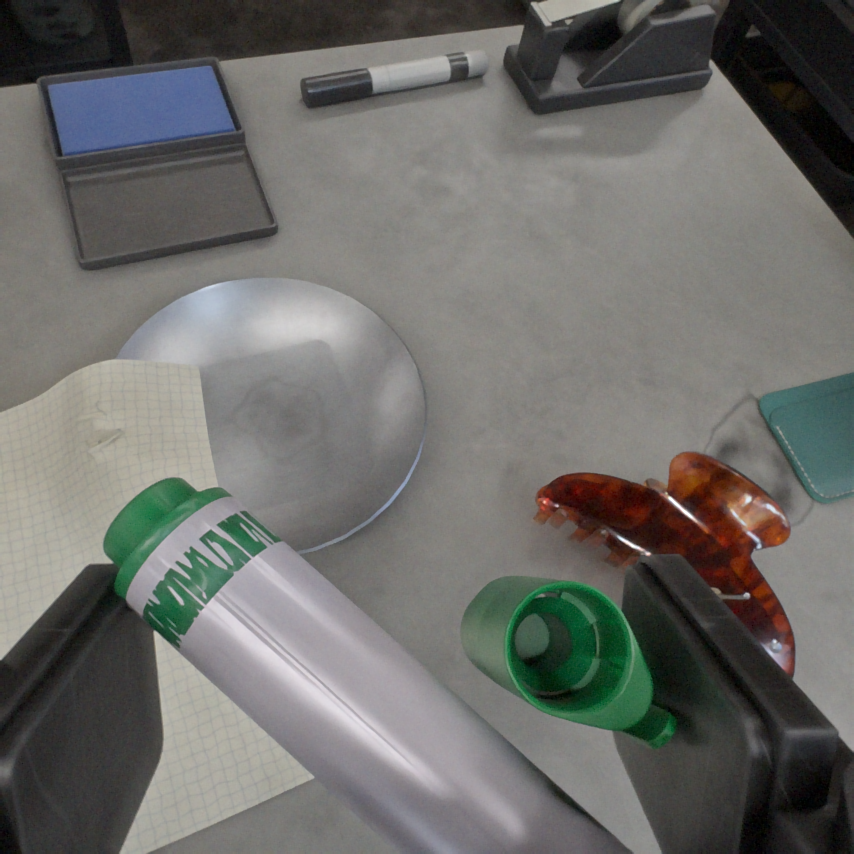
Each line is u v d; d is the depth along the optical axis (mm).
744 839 69
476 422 389
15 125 444
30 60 1571
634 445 395
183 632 86
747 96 2018
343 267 426
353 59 515
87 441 317
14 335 377
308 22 2011
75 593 88
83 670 78
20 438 347
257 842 286
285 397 365
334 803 296
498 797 81
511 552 357
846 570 376
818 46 1680
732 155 520
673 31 493
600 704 84
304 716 82
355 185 458
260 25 1978
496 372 406
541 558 357
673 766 85
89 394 329
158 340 354
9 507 334
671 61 517
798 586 368
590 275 449
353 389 372
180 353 363
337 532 316
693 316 444
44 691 72
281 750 302
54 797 71
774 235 487
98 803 82
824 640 357
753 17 1825
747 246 479
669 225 478
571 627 98
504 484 374
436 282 430
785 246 484
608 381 413
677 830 84
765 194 505
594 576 357
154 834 282
